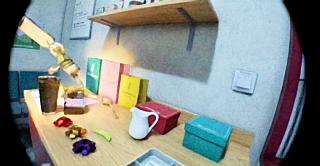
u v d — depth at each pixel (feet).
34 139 2.002
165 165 1.113
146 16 2.165
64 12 5.505
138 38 2.792
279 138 1.280
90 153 1.098
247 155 1.406
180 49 2.228
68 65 2.090
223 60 1.839
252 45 1.615
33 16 4.497
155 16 2.099
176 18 2.033
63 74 5.452
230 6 1.750
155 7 1.745
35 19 4.604
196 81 2.075
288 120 1.233
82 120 1.639
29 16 4.352
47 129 1.270
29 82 4.786
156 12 1.921
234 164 1.231
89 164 0.972
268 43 1.502
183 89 2.206
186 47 2.165
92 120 1.695
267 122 1.517
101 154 1.118
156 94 2.535
